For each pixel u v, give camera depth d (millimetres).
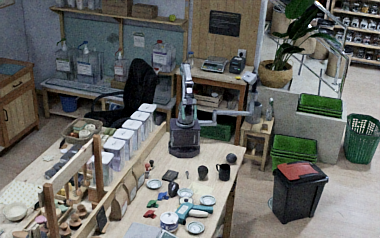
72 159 2229
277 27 6179
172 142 3051
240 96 4487
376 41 7183
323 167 4656
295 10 4149
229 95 5026
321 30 6618
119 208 2431
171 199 2666
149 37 4983
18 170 4297
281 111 4607
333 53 6063
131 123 3025
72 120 5262
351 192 4283
